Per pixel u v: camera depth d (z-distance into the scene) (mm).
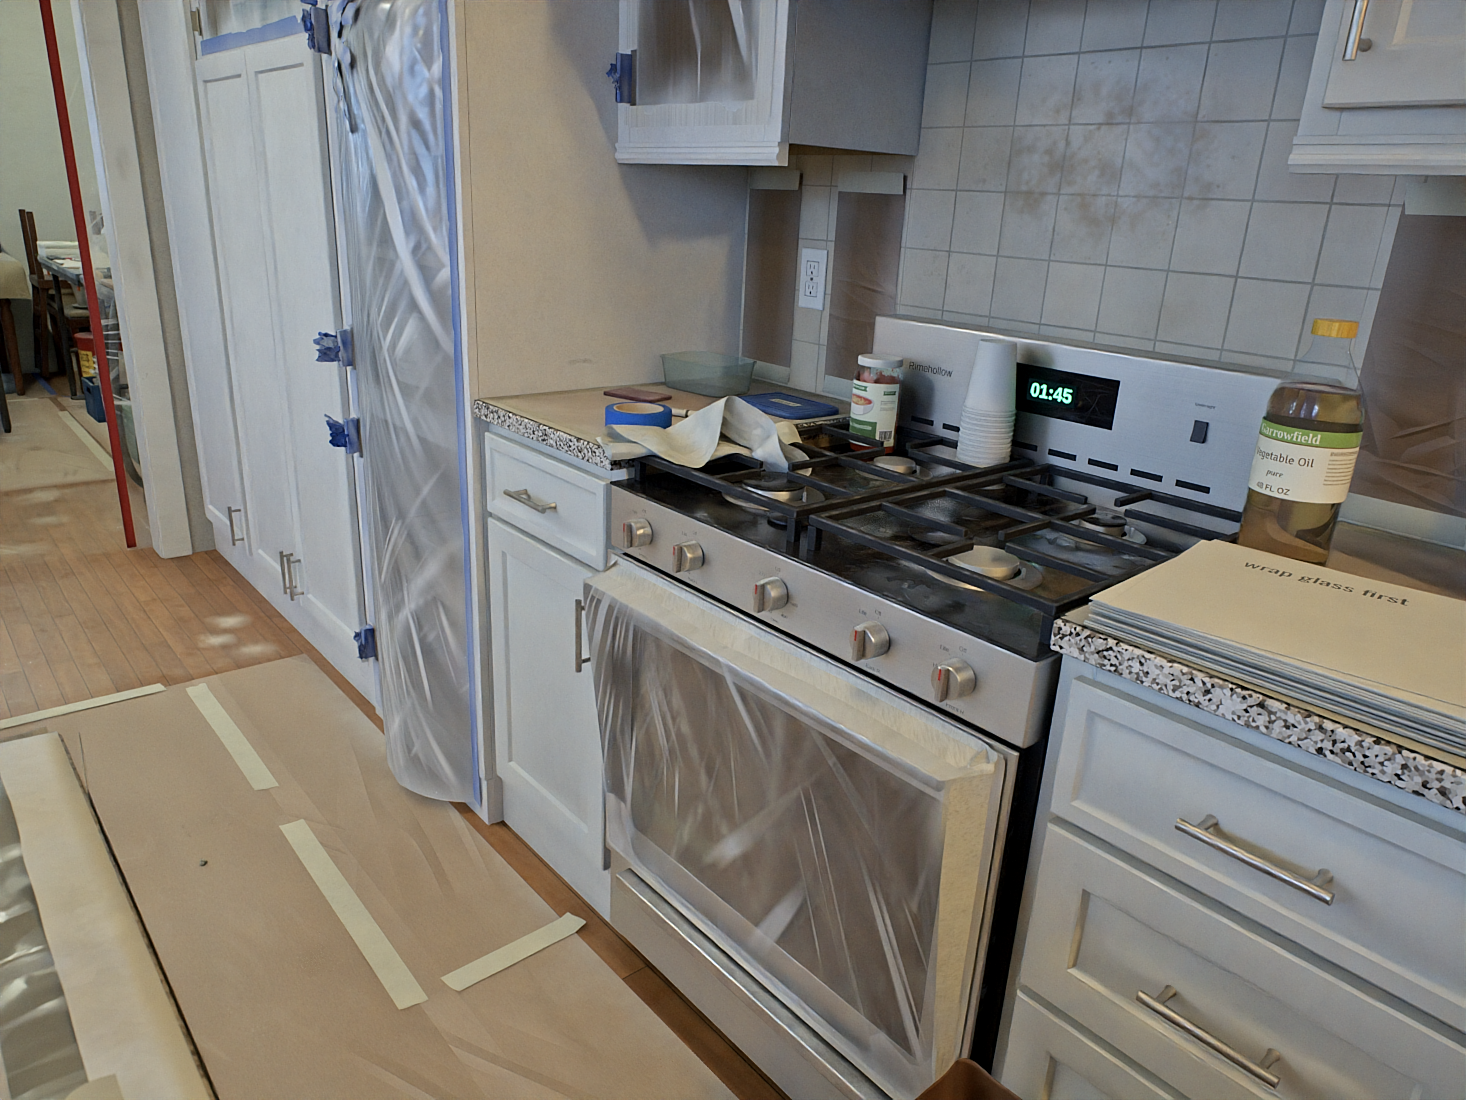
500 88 1714
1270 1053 890
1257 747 875
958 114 1689
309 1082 1515
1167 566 1042
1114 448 1502
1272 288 1366
